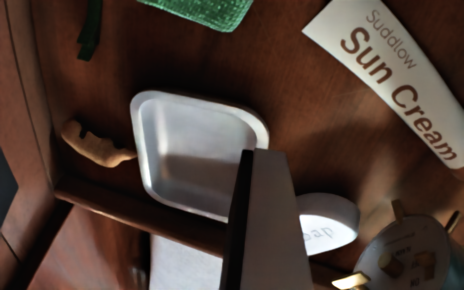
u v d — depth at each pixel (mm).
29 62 266
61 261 447
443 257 218
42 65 277
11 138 289
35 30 244
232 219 64
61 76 284
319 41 195
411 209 286
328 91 227
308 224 308
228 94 256
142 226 390
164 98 247
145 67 256
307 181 304
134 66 257
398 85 181
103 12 220
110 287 713
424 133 190
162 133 305
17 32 231
